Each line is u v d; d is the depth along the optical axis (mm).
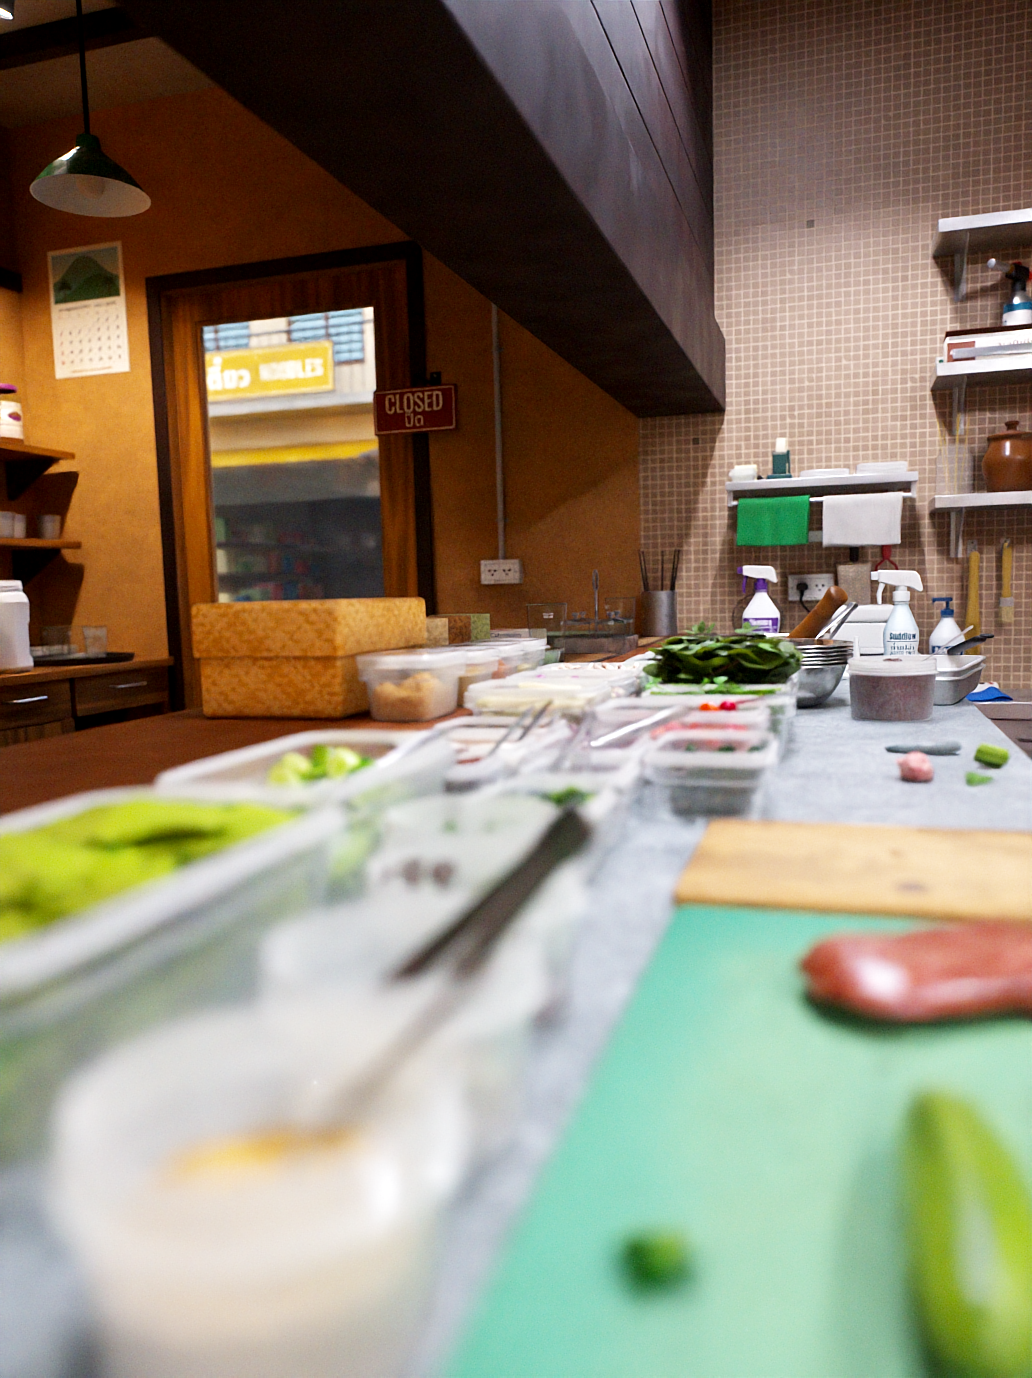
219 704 1201
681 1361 247
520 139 1086
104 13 2776
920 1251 239
